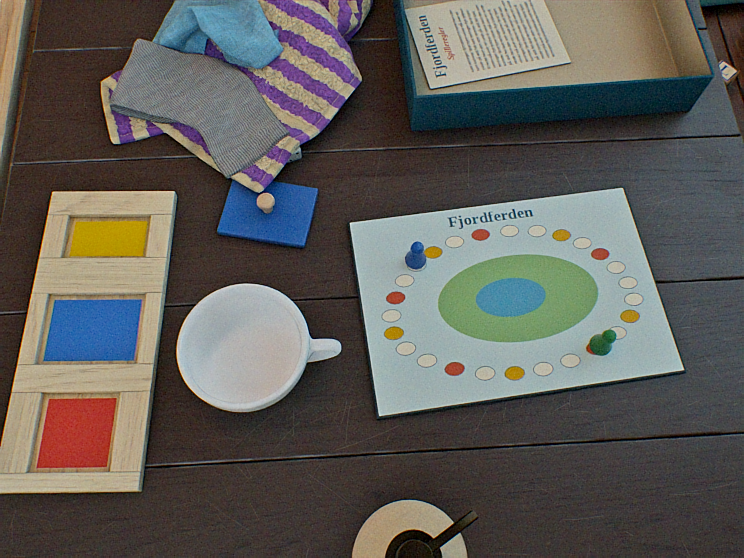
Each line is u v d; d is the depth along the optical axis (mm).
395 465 535
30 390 543
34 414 536
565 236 613
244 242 609
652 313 586
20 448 525
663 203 633
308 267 601
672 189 639
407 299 586
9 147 663
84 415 542
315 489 527
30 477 517
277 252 606
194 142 642
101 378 548
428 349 569
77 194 614
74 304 579
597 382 561
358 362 568
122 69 683
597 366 566
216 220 618
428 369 562
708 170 648
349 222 615
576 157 651
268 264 601
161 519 516
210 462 534
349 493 526
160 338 573
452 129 662
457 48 695
